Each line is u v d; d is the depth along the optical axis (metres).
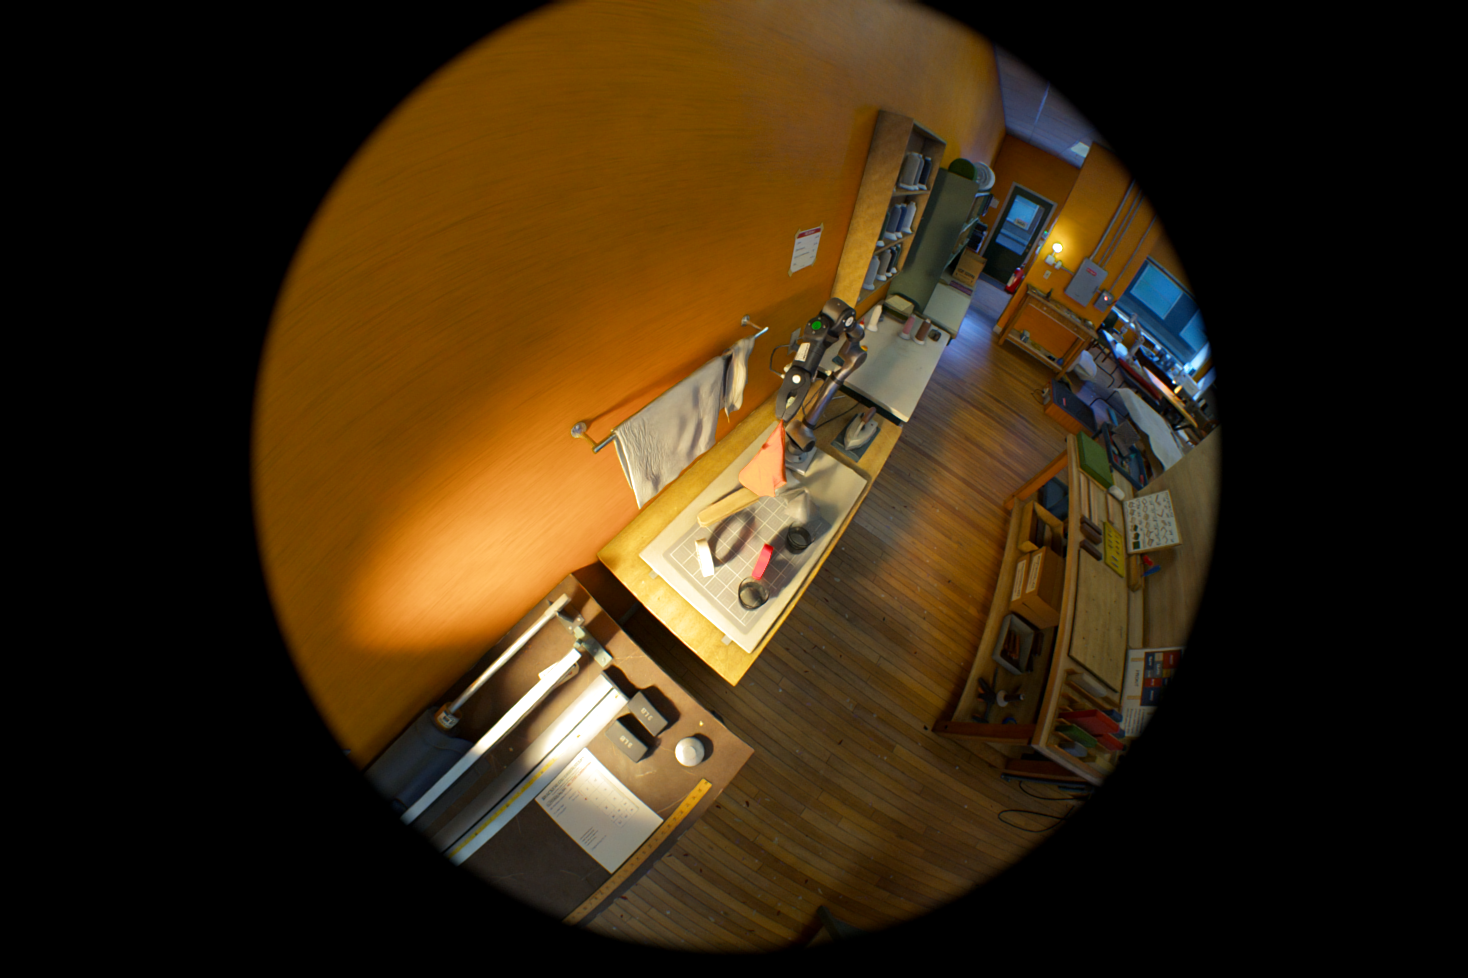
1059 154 3.231
